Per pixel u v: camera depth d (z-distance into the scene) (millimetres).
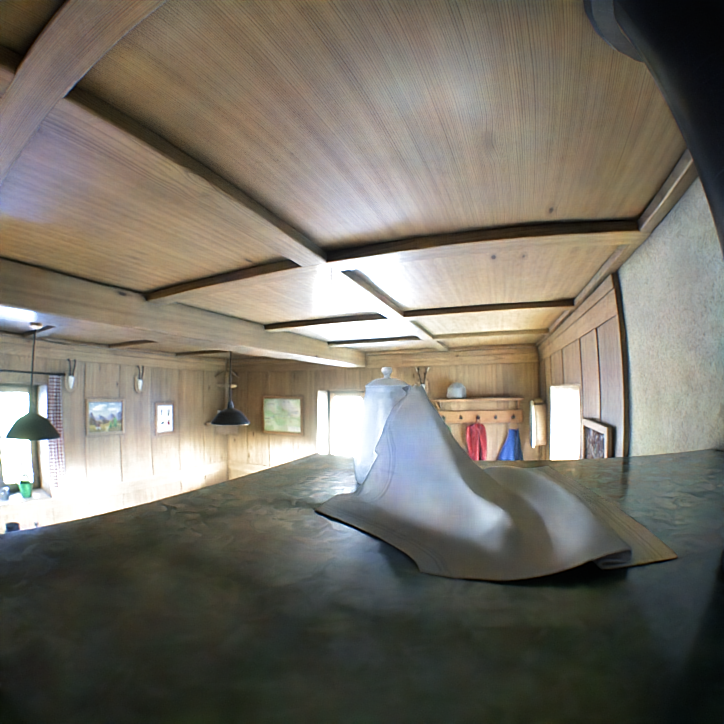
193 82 357
